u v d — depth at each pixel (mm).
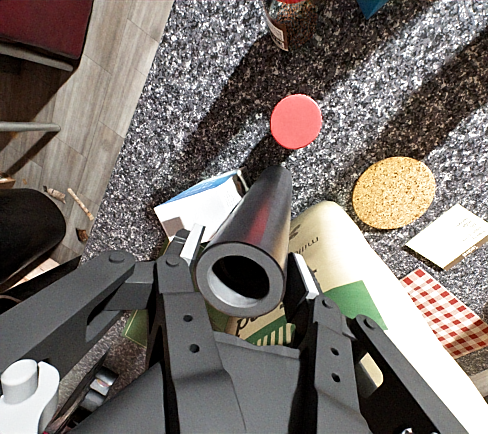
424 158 283
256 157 322
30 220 1618
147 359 76
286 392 59
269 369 64
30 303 56
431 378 92
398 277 562
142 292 83
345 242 196
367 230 332
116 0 1222
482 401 118
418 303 574
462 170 280
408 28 240
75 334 61
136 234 417
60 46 1189
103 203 404
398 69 254
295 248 247
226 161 332
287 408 56
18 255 1534
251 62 278
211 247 110
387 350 86
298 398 59
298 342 100
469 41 235
